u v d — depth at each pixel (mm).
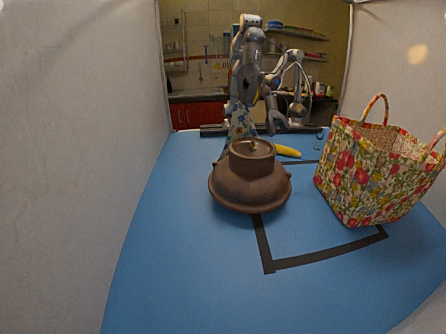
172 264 386
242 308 296
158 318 270
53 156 211
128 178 510
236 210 466
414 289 224
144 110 655
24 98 135
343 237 421
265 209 457
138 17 482
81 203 280
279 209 536
